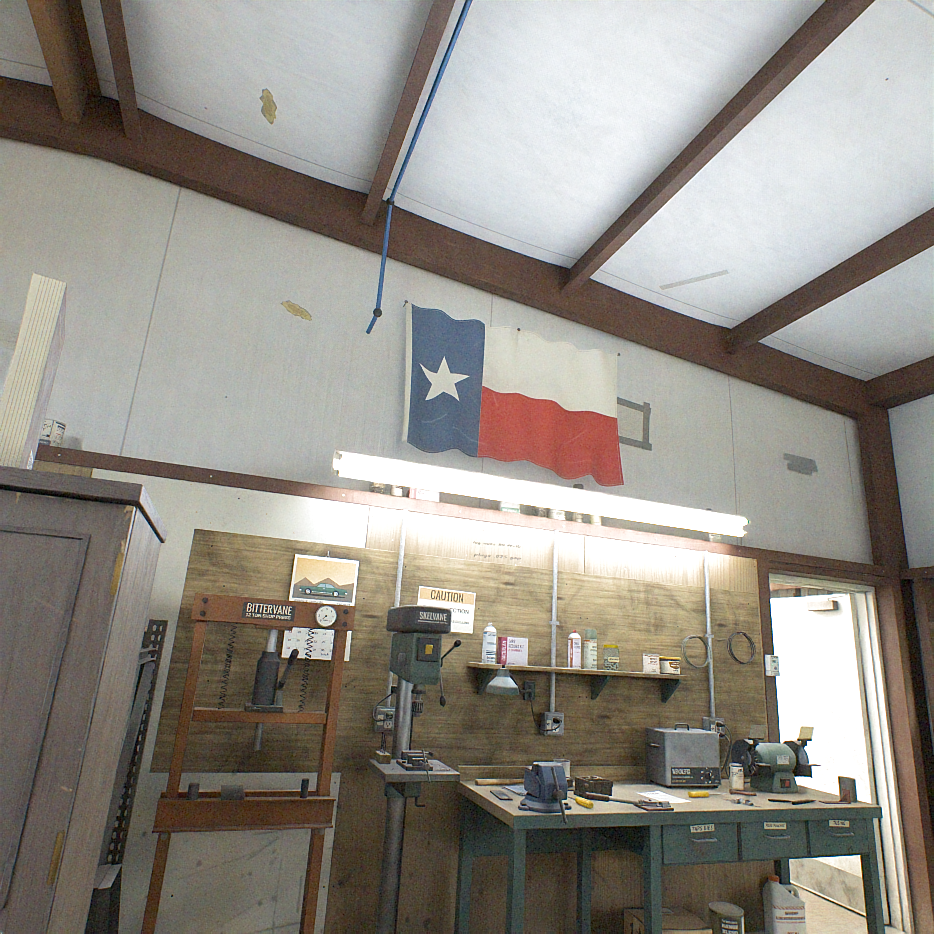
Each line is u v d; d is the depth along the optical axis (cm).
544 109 291.1
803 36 242.1
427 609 258.1
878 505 454.1
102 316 308.8
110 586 75.6
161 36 285.8
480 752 302.3
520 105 291.1
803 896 433.3
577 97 282.7
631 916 282.9
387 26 265.3
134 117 310.1
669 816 254.7
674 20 245.0
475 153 322.1
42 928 66.0
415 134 306.6
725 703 357.3
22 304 297.8
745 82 269.6
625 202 344.3
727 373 443.5
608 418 390.5
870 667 426.5
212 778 261.1
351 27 267.1
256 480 296.1
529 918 291.9
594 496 337.6
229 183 337.8
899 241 332.7
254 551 288.2
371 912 269.8
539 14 250.5
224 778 262.6
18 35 289.4
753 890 335.4
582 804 253.6
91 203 320.6
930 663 407.7
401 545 309.3
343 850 271.7
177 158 330.9
